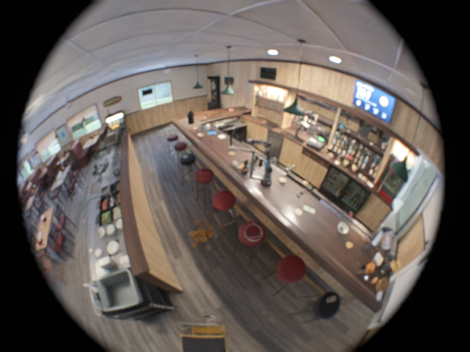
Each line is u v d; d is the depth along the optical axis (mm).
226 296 1603
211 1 463
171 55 2443
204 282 1767
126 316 791
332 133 2880
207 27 983
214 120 4063
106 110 4479
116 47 811
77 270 1204
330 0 211
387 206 1653
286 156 3823
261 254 2155
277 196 1765
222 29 1076
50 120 2326
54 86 543
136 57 1671
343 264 965
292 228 1360
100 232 1336
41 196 1631
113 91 4284
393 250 1478
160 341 838
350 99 2220
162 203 2966
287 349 785
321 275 1556
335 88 2418
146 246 1264
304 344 783
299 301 1430
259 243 1601
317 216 1489
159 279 1060
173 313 1292
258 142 1854
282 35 1096
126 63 1855
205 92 7162
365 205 2161
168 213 2770
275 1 410
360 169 2379
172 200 3052
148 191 3224
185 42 1508
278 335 1028
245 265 2011
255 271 1923
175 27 846
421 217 889
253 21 812
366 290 615
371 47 438
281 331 1076
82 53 453
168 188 3340
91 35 308
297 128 3508
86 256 1560
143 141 5430
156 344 769
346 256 1025
